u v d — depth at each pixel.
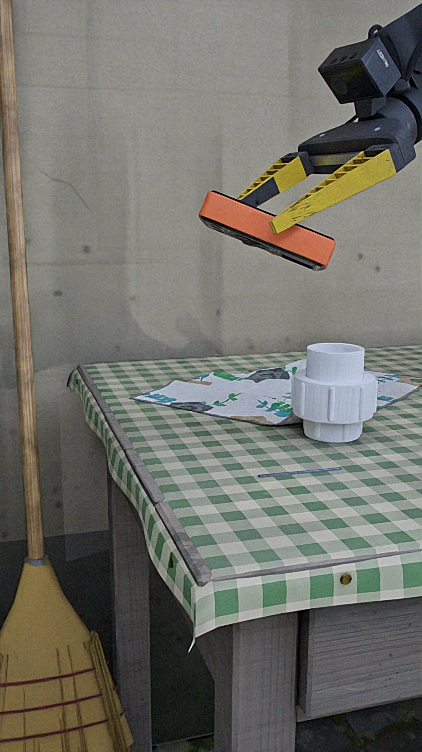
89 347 1.197
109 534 1.202
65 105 1.105
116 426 0.841
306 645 0.580
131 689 1.229
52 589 1.068
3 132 1.037
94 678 1.089
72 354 1.191
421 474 0.694
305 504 0.625
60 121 1.108
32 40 1.073
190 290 1.223
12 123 1.036
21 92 1.084
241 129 1.188
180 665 1.378
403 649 0.601
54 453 1.220
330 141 0.758
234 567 0.517
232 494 0.646
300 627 0.595
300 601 0.528
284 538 0.562
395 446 0.773
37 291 1.154
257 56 1.169
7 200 1.042
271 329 1.280
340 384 0.760
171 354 1.239
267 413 0.884
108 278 1.181
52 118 1.104
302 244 0.679
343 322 1.316
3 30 1.028
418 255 1.328
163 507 0.621
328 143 0.762
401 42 0.748
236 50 1.158
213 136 1.178
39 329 1.168
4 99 1.032
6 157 1.037
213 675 0.665
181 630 1.362
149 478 0.685
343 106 1.227
